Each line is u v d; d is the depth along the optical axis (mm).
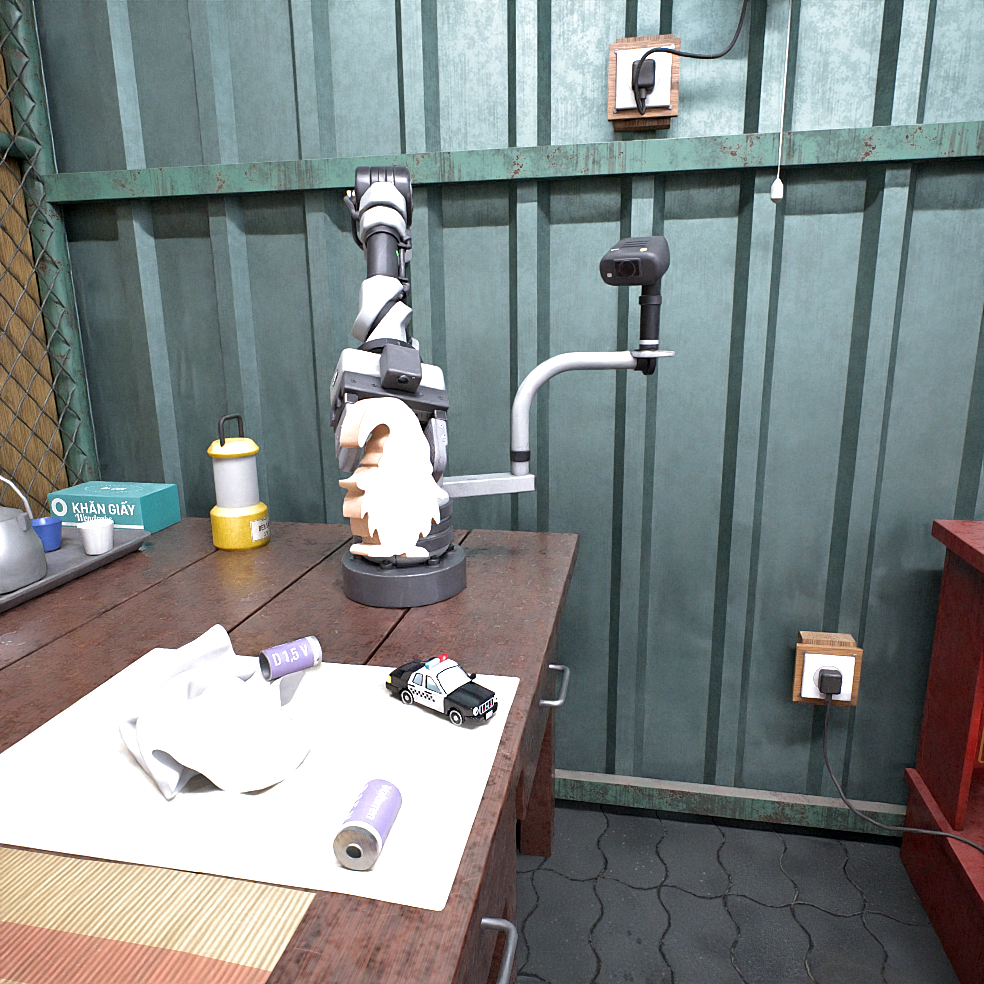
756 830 1445
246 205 1395
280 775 614
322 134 1313
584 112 1244
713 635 1411
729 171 1190
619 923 1227
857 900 1269
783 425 1300
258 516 1231
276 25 1308
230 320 1423
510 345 1357
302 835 545
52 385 1437
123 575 1115
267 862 518
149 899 482
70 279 1466
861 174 1187
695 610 1410
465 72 1265
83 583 1083
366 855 503
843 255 1219
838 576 1322
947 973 1127
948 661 1199
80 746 663
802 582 1358
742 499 1314
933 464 1267
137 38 1361
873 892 1286
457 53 1261
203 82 1326
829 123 1179
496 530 1326
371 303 694
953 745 1170
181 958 436
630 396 1310
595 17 1208
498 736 670
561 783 1483
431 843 535
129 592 1044
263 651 774
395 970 432
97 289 1495
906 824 1341
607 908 1259
